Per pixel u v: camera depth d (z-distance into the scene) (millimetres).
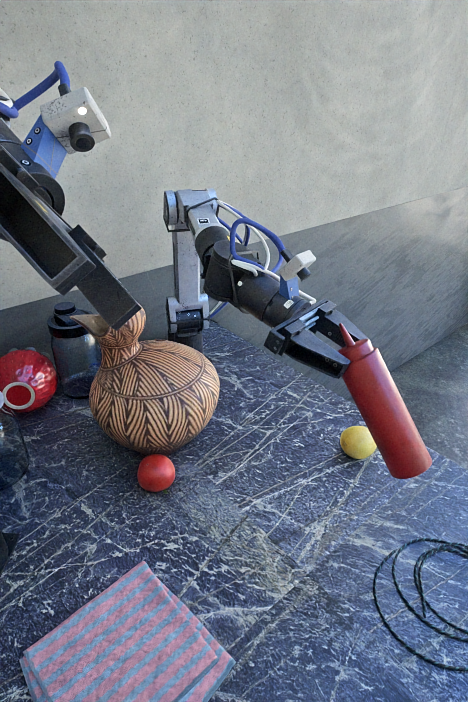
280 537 682
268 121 1160
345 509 727
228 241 637
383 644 554
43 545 666
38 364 882
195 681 511
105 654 534
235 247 629
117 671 518
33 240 261
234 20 986
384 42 1320
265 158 1204
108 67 858
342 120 1339
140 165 981
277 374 1059
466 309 2711
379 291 1913
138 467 801
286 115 1191
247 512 720
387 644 554
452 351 2524
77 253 241
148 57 899
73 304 918
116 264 1042
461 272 2422
